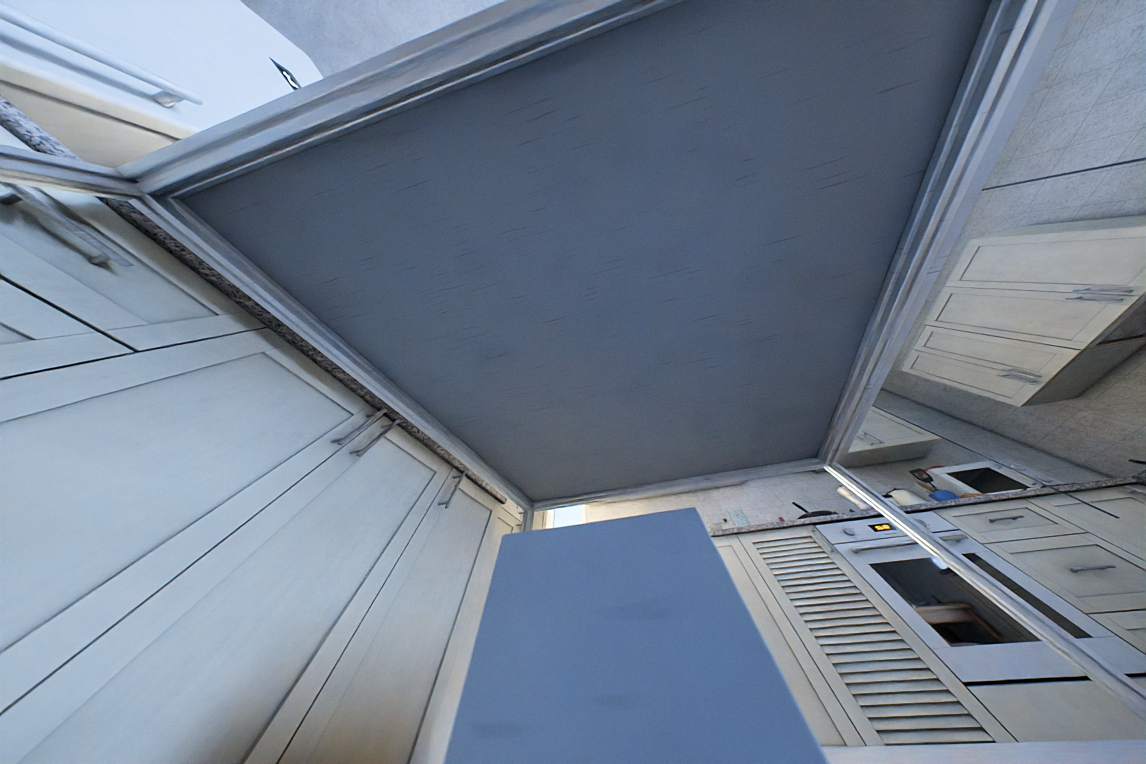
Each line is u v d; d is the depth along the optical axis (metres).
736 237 0.446
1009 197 1.562
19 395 0.283
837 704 0.855
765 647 0.175
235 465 0.418
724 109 0.344
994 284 1.546
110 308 0.358
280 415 0.496
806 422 0.786
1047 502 1.201
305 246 0.429
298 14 1.201
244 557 0.389
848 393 0.692
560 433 0.774
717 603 0.202
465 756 0.165
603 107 0.339
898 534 1.226
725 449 0.863
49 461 0.289
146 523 0.329
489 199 0.397
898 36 0.310
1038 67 0.316
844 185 0.404
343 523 0.528
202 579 0.348
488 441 0.785
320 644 0.434
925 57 0.322
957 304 1.737
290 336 0.544
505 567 0.270
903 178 0.401
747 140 0.365
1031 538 1.107
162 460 0.357
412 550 0.636
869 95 0.341
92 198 0.377
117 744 0.270
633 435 0.794
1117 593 0.924
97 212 0.377
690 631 0.191
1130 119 1.179
